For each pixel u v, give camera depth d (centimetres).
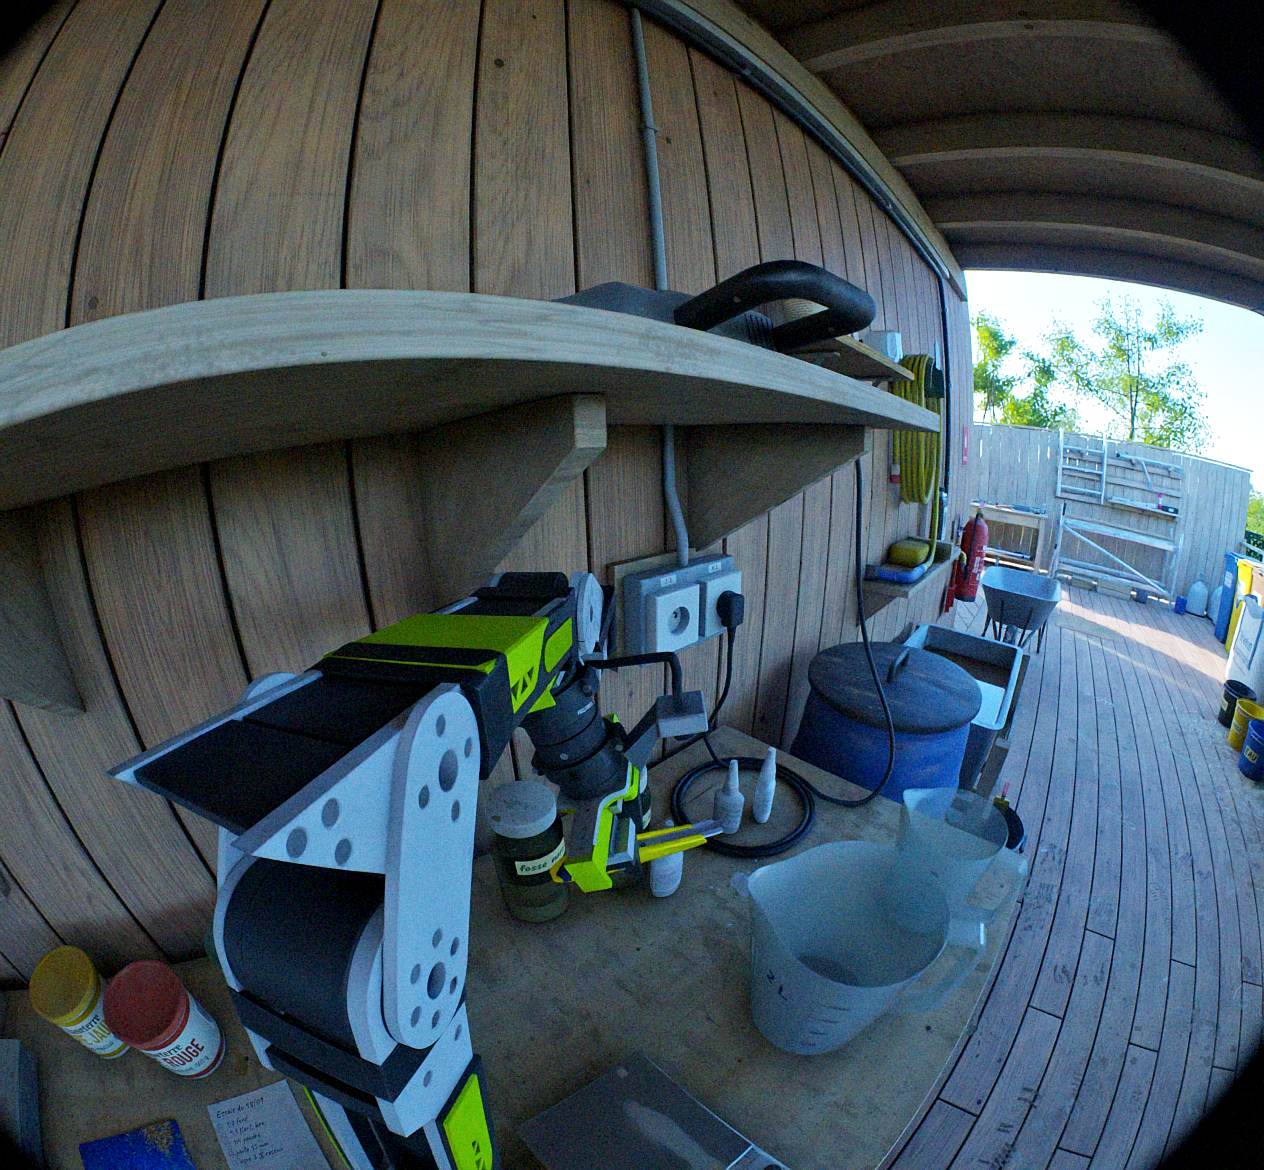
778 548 90.8
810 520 97.4
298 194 29.8
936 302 149.5
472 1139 9.6
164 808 33.3
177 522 31.9
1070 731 174.8
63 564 24.7
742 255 68.5
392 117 31.7
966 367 198.3
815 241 82.5
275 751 9.3
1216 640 208.3
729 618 67.6
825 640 115.3
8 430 5.3
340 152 30.4
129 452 15.6
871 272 102.8
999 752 91.3
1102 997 50.4
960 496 211.3
